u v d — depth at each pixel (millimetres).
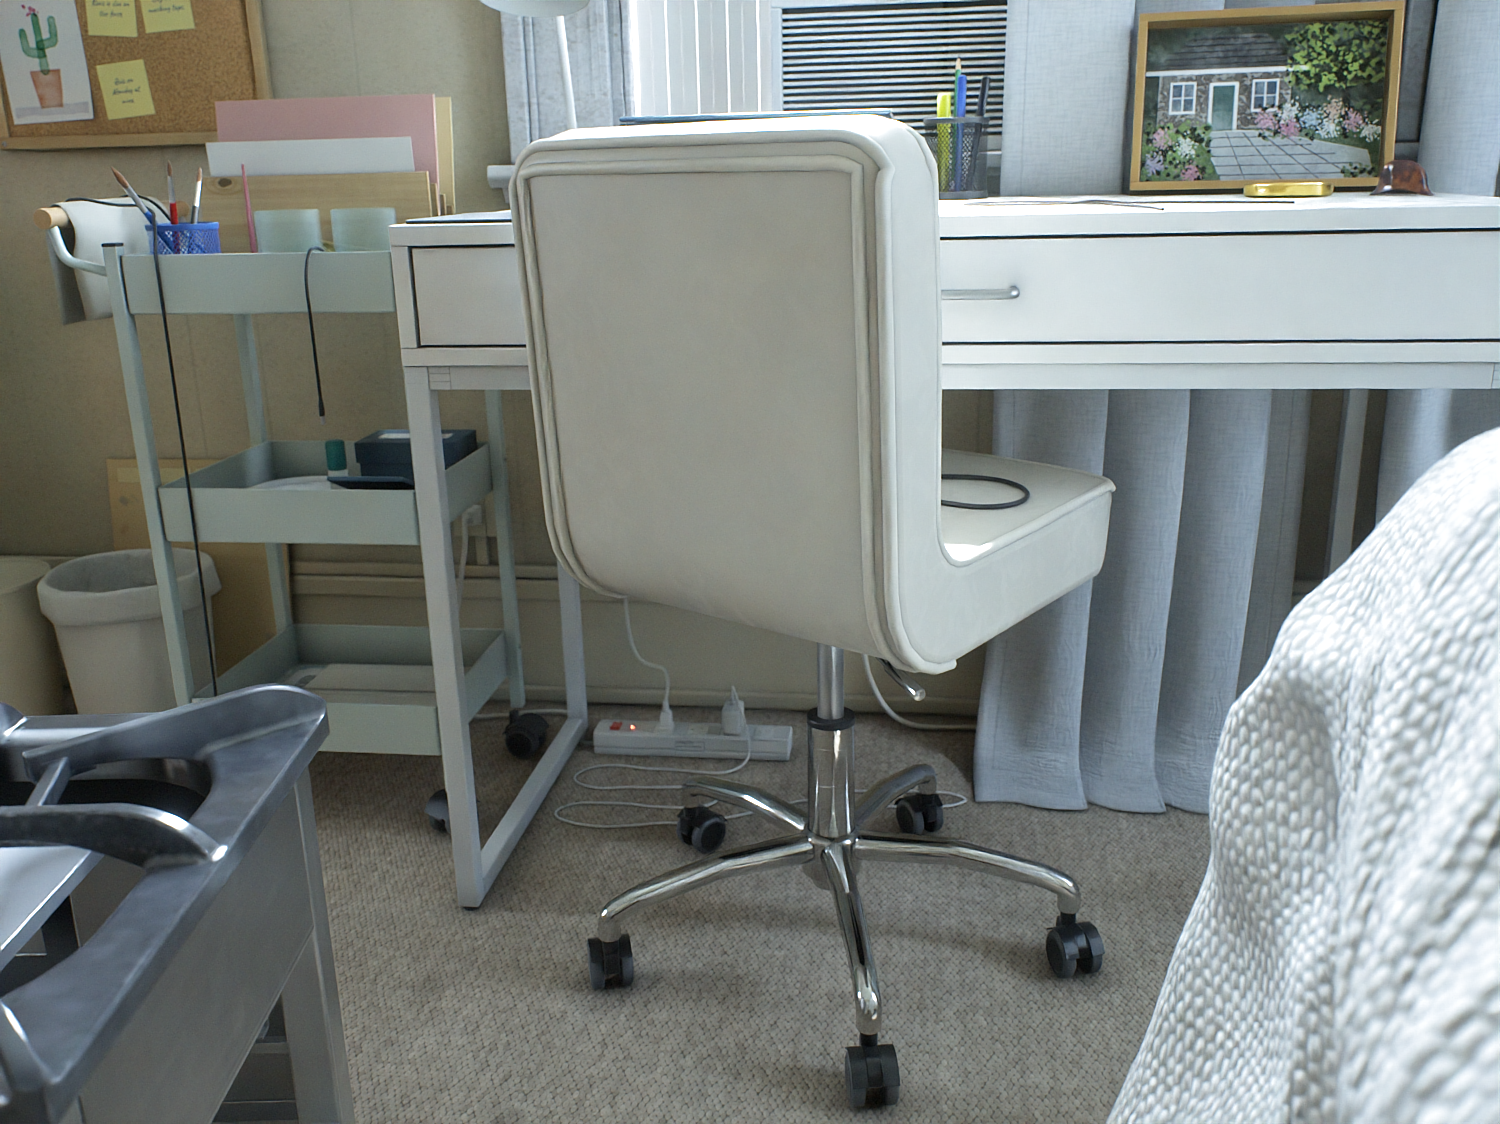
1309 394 1744
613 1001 1369
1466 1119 292
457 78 1877
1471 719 411
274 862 795
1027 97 1698
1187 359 1243
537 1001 1372
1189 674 1806
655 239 1096
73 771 756
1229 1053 640
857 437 1034
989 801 1768
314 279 1514
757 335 1062
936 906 1527
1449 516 544
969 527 1230
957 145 1615
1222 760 667
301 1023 887
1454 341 1214
